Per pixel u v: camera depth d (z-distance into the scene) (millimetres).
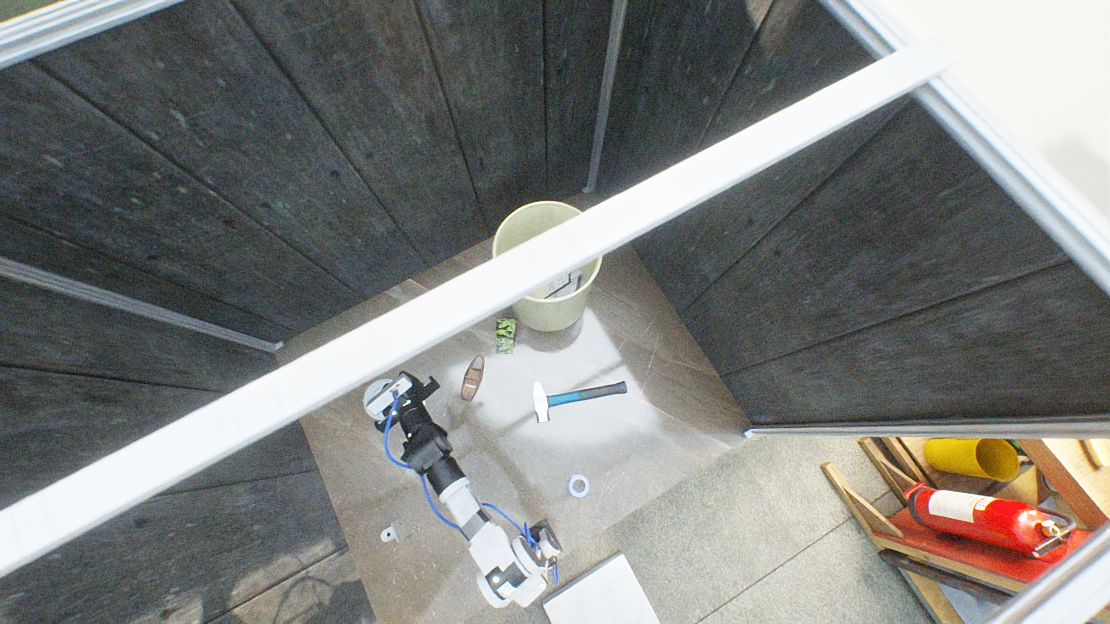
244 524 780
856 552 1817
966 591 1435
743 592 1774
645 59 784
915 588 1694
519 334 1206
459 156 902
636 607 1686
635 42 786
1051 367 435
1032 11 656
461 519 690
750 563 1803
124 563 559
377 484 1092
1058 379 434
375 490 1088
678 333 1207
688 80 709
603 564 1746
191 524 679
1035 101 700
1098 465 1217
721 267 896
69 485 277
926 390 585
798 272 697
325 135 692
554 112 937
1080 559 291
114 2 419
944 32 764
